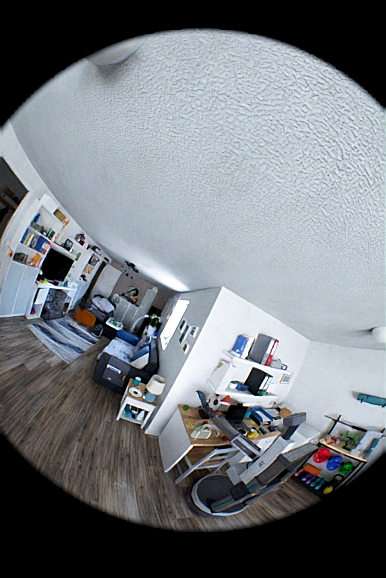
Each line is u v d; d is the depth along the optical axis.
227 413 1.269
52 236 1.621
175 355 1.829
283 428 1.279
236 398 1.570
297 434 0.824
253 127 0.222
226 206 0.573
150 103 0.199
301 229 0.466
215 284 1.743
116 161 0.502
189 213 0.734
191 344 1.571
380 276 0.313
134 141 0.371
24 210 0.830
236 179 0.423
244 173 0.385
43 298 1.747
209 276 1.572
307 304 0.997
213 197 0.556
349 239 0.339
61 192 1.091
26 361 0.708
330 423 0.794
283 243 0.596
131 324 5.488
